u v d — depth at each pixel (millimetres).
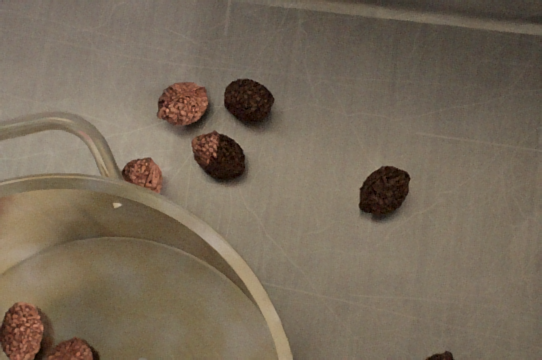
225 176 522
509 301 513
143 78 546
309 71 543
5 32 556
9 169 539
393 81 540
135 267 522
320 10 550
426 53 542
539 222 520
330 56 544
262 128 538
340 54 544
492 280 515
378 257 520
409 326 512
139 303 518
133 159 520
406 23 546
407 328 512
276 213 528
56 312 519
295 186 530
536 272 515
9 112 546
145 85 546
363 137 534
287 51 546
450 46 542
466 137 531
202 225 419
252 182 532
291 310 517
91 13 556
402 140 533
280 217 527
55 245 525
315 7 550
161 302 517
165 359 511
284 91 541
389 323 513
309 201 528
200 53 548
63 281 522
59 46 553
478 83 537
